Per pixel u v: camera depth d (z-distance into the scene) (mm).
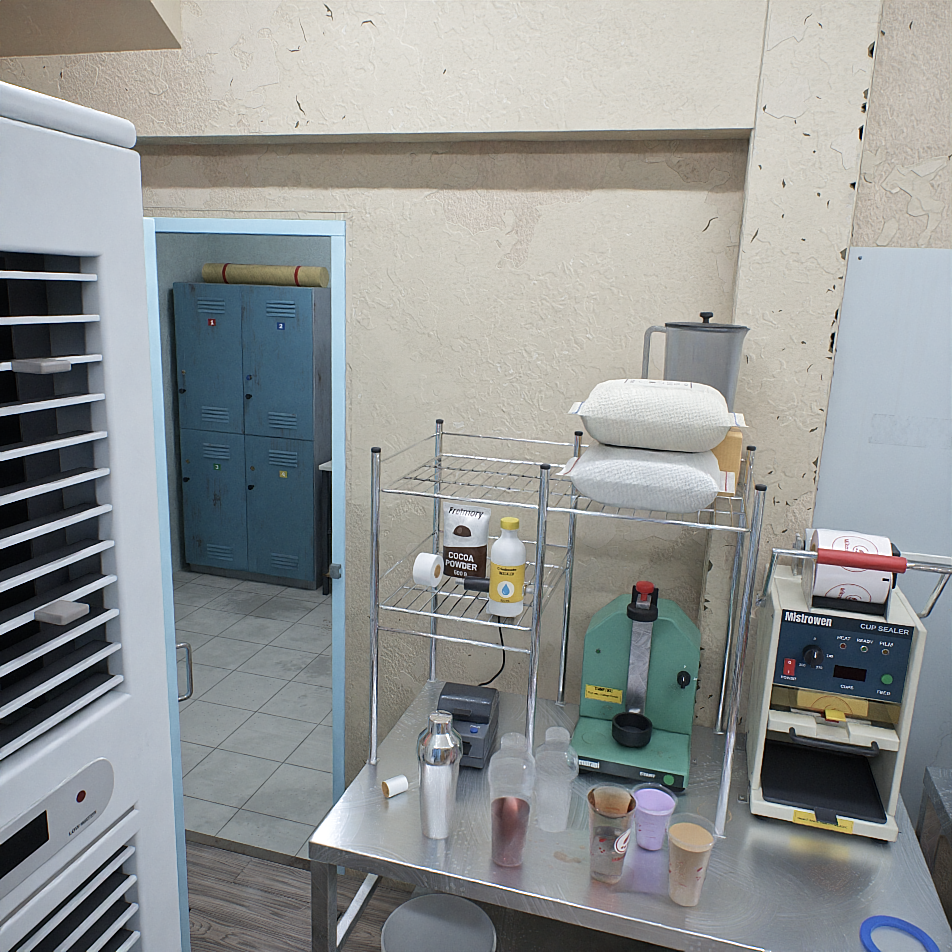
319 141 2051
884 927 1359
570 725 1954
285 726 3379
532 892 1407
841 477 1887
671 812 1503
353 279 2126
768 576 1582
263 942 2273
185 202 2215
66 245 752
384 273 2099
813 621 1572
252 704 3543
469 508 1851
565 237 1953
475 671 2264
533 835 1555
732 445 1643
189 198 2209
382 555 2271
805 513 1816
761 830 1596
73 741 824
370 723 1746
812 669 1591
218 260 5083
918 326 1778
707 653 1944
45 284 888
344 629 2356
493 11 1779
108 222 800
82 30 2007
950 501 1832
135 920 972
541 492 1530
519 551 1631
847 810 1591
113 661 898
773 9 1630
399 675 2337
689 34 1681
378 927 2342
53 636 809
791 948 1308
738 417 1539
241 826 2751
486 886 1425
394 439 2188
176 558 5087
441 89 1845
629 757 1737
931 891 1447
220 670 3839
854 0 1588
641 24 1703
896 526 1875
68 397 786
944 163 1704
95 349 819
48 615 758
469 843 1525
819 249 1696
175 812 1976
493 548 1644
